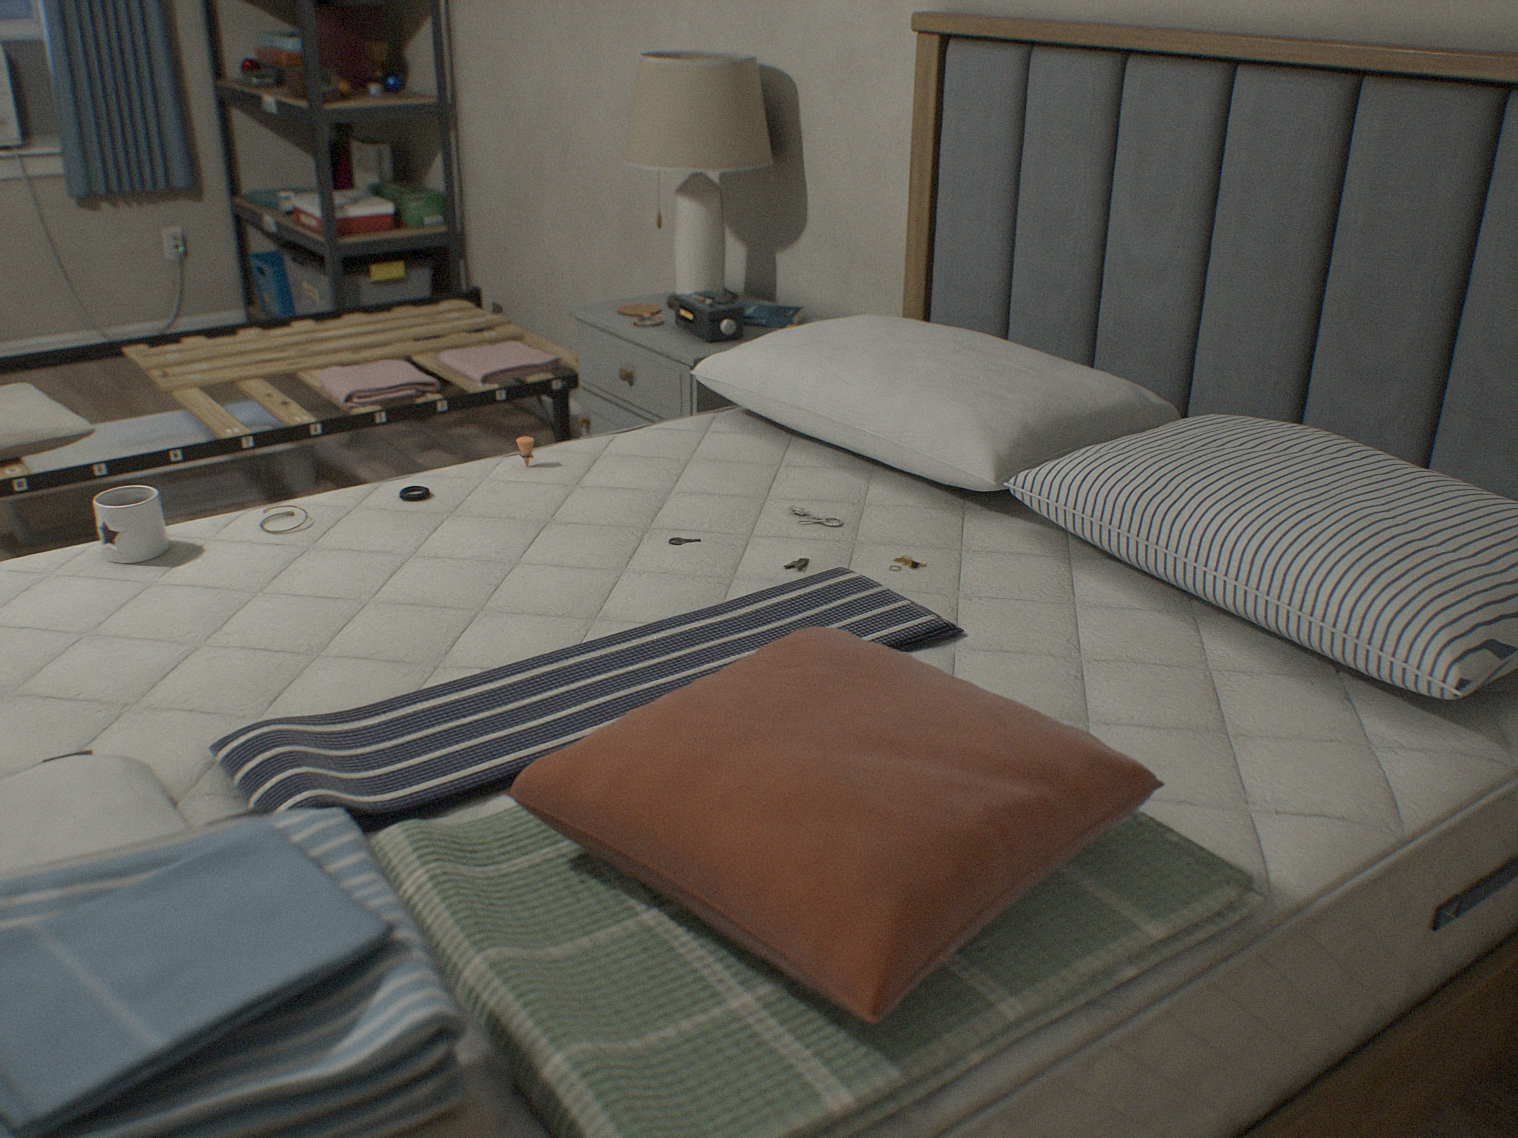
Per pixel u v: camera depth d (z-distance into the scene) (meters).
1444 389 1.990
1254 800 1.406
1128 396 2.219
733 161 2.968
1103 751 1.247
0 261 4.703
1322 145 2.026
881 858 1.064
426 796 1.370
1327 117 2.010
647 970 1.125
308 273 4.619
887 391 2.188
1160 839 1.291
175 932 0.900
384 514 2.062
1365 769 1.457
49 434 2.997
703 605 1.795
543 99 3.971
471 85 4.313
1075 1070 1.109
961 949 1.152
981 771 1.178
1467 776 1.458
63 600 1.782
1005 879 1.127
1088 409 2.165
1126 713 1.558
